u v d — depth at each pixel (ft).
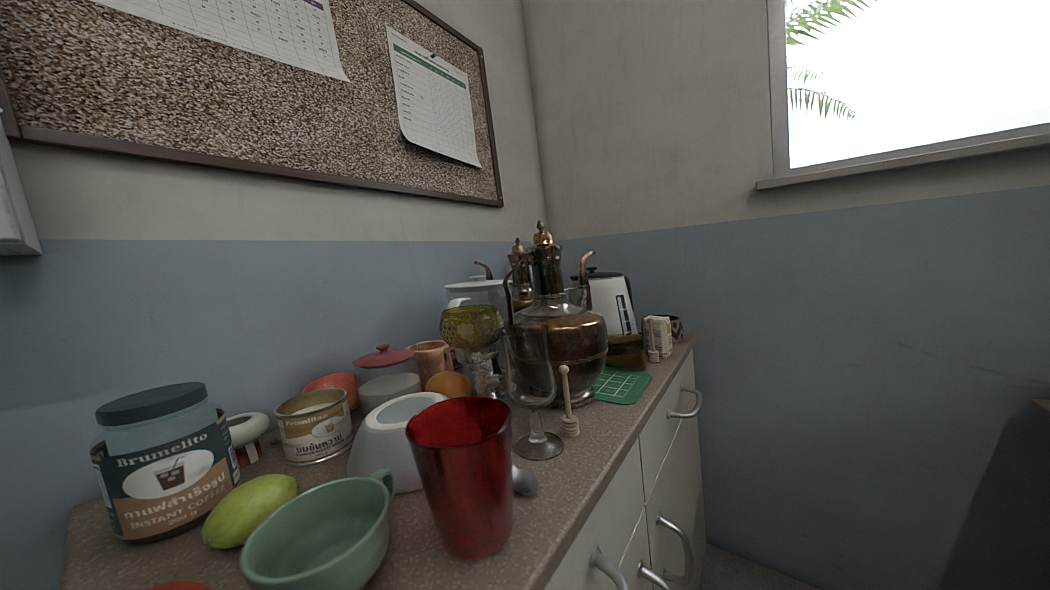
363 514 0.818
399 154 1.986
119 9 1.092
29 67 0.976
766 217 2.331
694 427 2.508
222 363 1.332
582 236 3.220
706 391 2.776
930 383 1.993
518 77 3.111
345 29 1.747
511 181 2.961
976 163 1.755
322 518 0.799
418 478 0.990
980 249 1.796
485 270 2.635
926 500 2.091
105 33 1.094
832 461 2.345
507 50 2.985
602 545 1.061
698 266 2.648
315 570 0.577
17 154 0.978
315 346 1.611
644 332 2.067
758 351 2.500
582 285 1.641
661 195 2.723
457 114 2.380
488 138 2.660
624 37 2.685
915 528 2.144
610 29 2.739
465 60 2.478
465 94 2.457
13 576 0.948
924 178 1.871
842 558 2.407
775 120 2.242
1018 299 1.749
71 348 1.042
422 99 2.131
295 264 1.555
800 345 2.341
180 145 1.227
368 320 1.834
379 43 1.905
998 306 1.792
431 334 2.180
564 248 3.365
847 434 2.269
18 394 0.965
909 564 2.192
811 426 2.383
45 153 1.017
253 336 1.416
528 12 3.156
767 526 2.672
